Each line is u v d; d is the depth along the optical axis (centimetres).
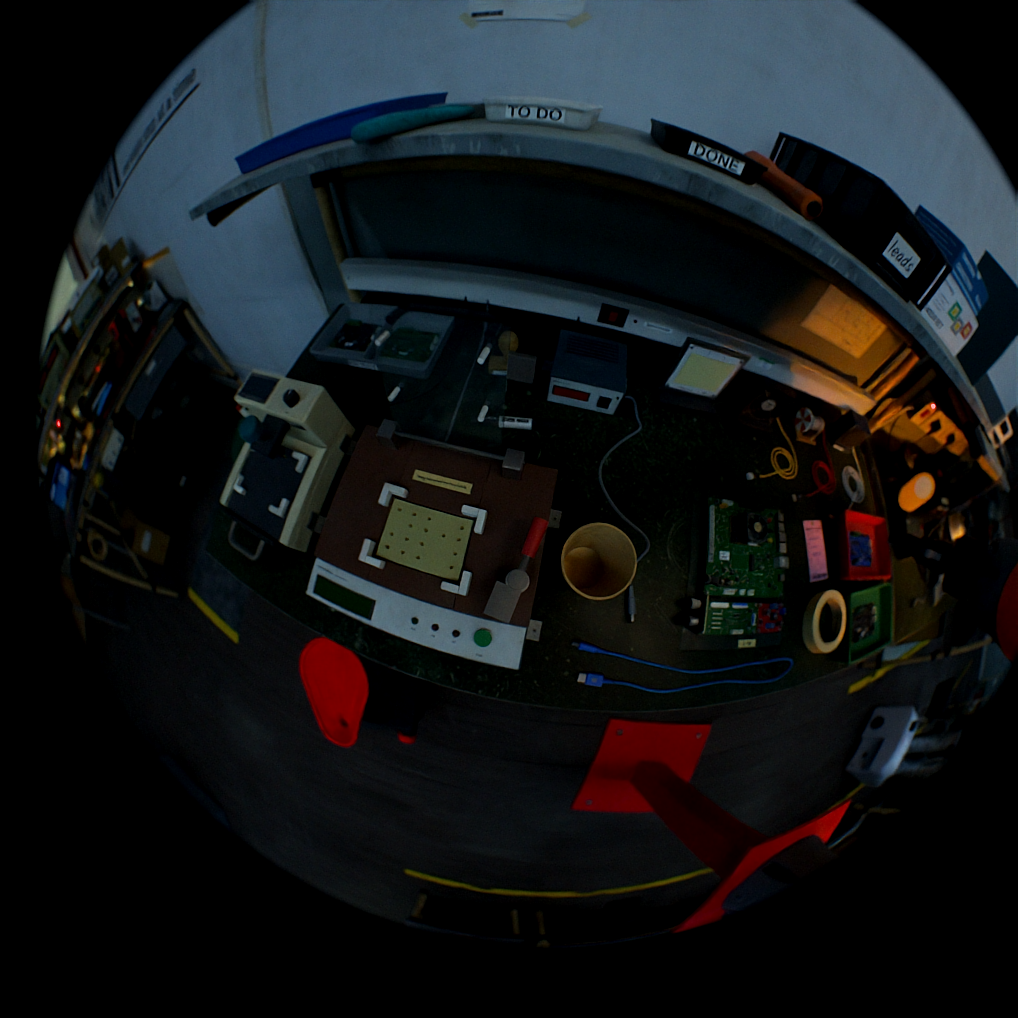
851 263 13.7
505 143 13.8
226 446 102.6
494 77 23.0
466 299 48.6
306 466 32.7
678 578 35.8
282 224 41.7
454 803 49.8
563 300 46.4
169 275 46.5
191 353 88.8
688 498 41.8
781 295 42.5
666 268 45.3
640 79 21.2
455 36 16.7
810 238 13.9
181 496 80.9
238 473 29.7
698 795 38.5
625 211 38.6
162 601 49.6
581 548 36.3
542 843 41.4
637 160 13.6
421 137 13.3
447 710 72.0
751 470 45.6
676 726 72.9
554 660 29.4
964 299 11.3
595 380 42.6
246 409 29.5
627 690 27.9
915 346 32.2
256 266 51.0
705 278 44.8
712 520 38.4
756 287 43.1
